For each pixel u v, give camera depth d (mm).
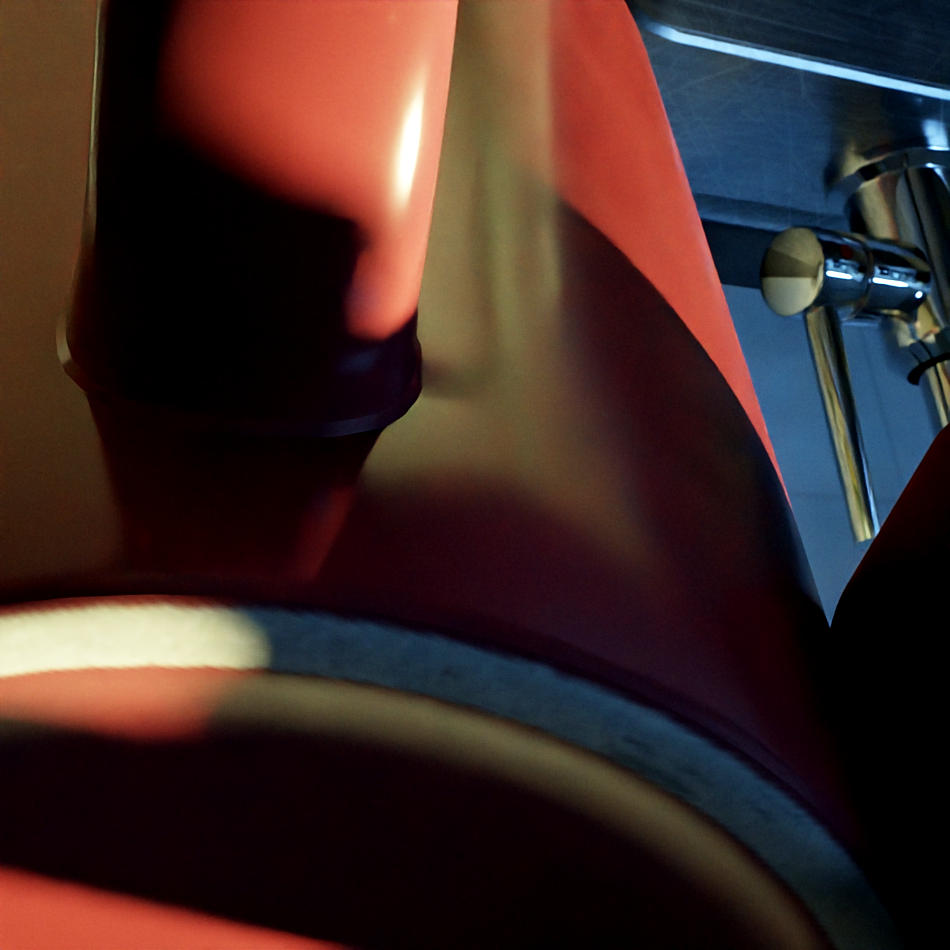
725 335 138
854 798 104
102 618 90
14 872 102
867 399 946
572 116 137
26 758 97
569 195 127
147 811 100
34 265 108
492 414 104
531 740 96
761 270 810
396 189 90
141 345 96
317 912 105
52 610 90
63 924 104
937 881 115
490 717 94
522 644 92
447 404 103
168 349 96
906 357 819
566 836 102
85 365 100
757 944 107
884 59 785
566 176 129
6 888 103
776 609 110
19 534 92
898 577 124
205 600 90
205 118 87
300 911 105
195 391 97
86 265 95
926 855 117
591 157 134
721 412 123
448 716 95
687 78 756
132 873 102
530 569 96
